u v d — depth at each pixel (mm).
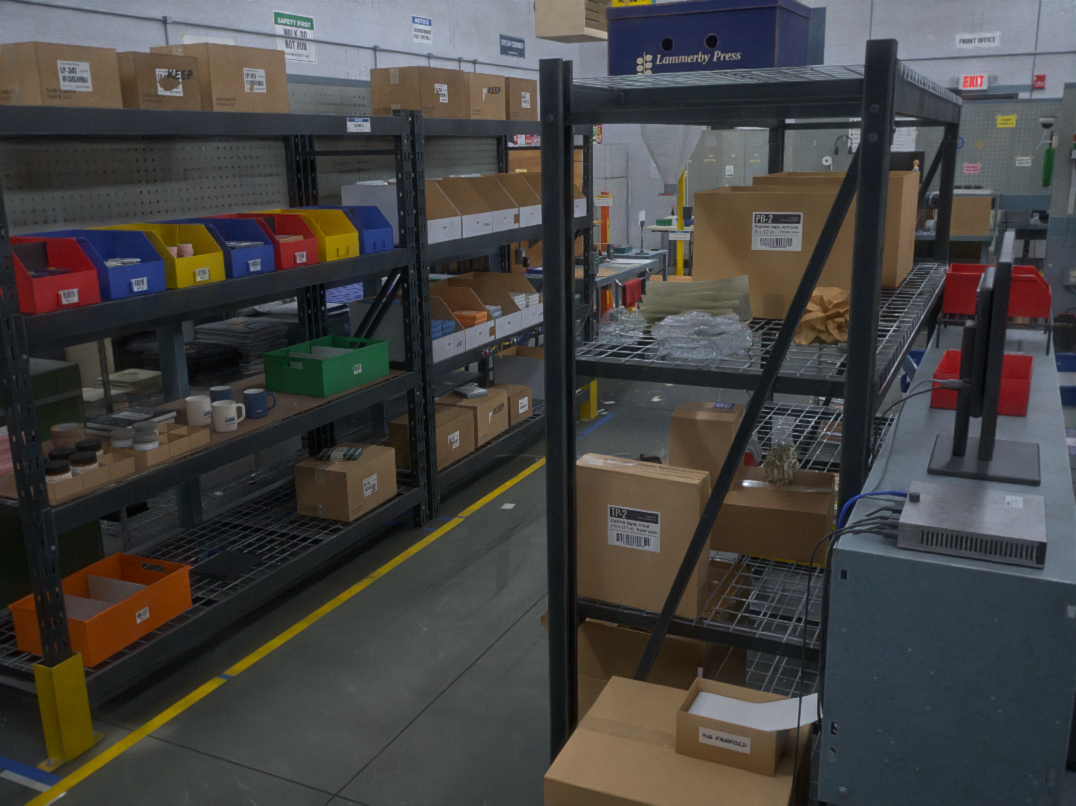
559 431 1967
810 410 3576
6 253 2506
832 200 2234
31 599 3069
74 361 6332
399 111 4029
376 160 4942
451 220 4486
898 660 1355
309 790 2670
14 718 3037
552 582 2059
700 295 2144
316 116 3551
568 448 2034
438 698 3104
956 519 1343
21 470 2614
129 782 2718
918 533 1331
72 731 2815
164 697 3138
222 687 3191
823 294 2075
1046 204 8835
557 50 13357
